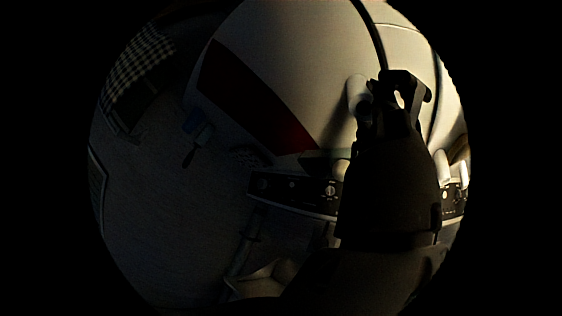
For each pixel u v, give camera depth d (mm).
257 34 119
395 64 70
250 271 546
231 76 215
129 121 171
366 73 117
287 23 92
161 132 363
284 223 655
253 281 372
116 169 153
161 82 251
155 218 317
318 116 243
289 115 272
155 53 97
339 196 392
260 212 691
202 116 391
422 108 83
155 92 245
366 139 99
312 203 451
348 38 82
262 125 344
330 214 392
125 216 162
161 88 265
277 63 167
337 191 403
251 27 106
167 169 399
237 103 293
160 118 347
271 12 75
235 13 75
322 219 418
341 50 106
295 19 82
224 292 412
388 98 72
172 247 352
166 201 383
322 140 305
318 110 230
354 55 102
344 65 126
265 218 745
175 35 210
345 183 65
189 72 410
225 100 295
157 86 242
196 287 361
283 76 189
